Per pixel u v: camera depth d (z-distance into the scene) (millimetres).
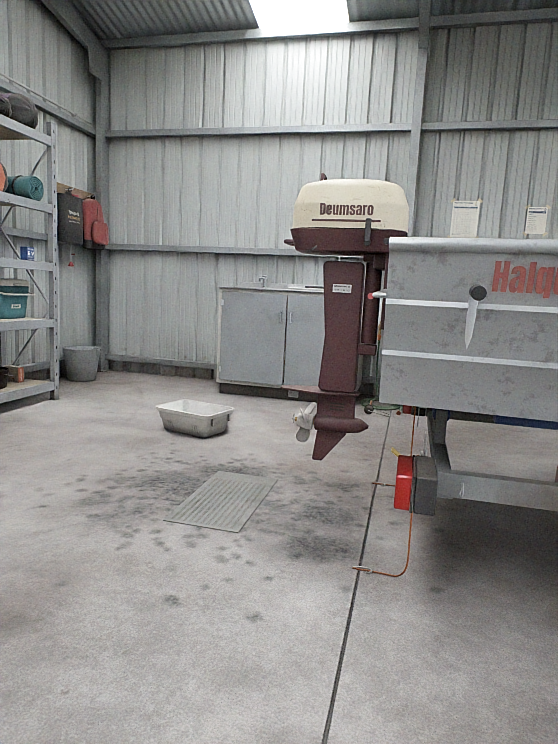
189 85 4835
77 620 1390
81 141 4914
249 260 4916
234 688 1181
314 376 4235
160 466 2609
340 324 2008
